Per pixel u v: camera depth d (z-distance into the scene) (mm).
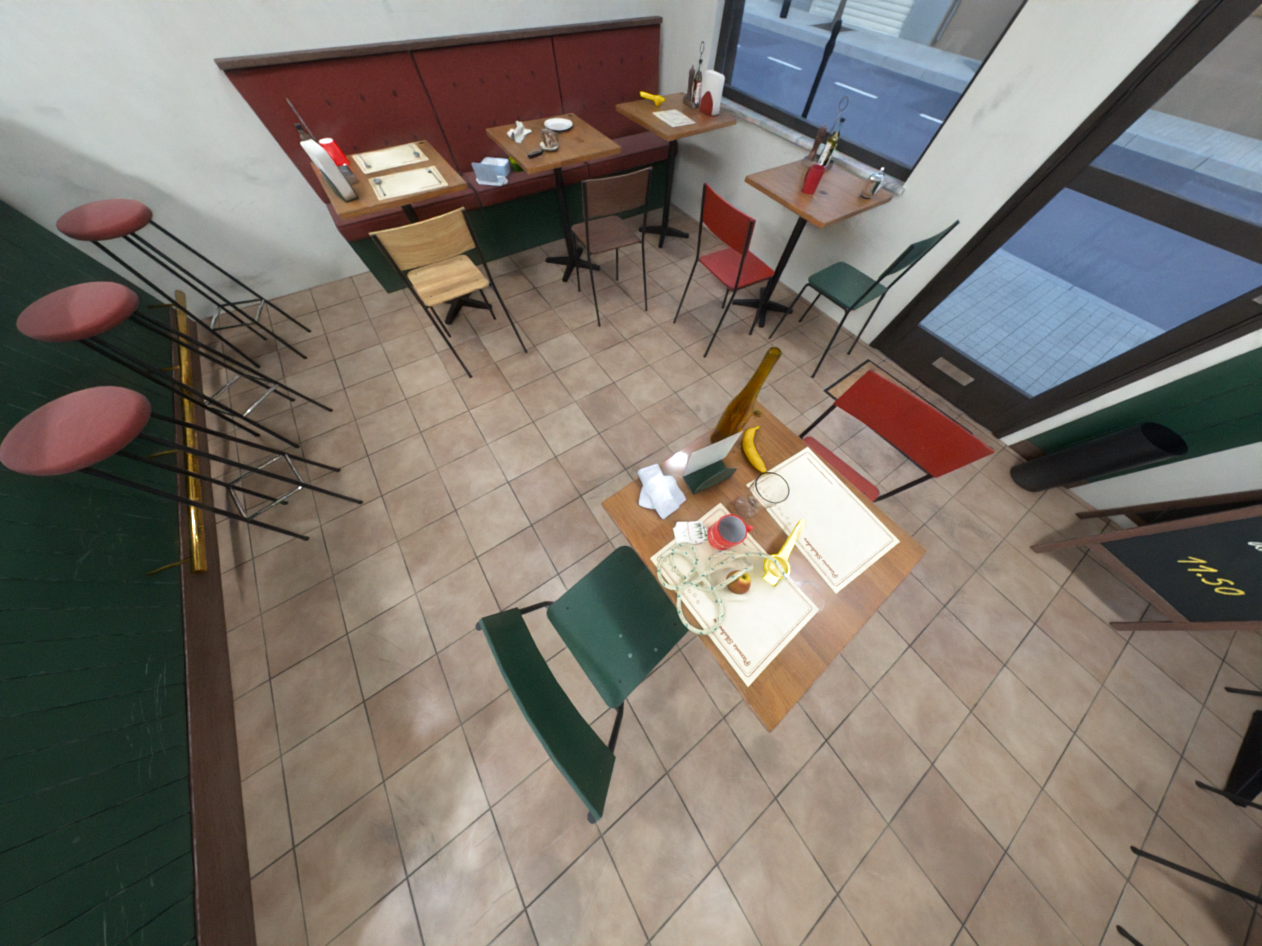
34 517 987
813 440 1245
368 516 1503
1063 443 1626
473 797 1070
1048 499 1673
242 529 1455
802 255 2241
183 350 1674
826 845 1047
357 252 1983
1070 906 1003
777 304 2267
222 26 1404
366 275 2336
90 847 775
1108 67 1070
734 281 1707
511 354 2020
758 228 2411
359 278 2317
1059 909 999
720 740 1163
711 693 1228
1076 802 1118
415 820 1040
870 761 1150
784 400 1923
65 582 970
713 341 2140
